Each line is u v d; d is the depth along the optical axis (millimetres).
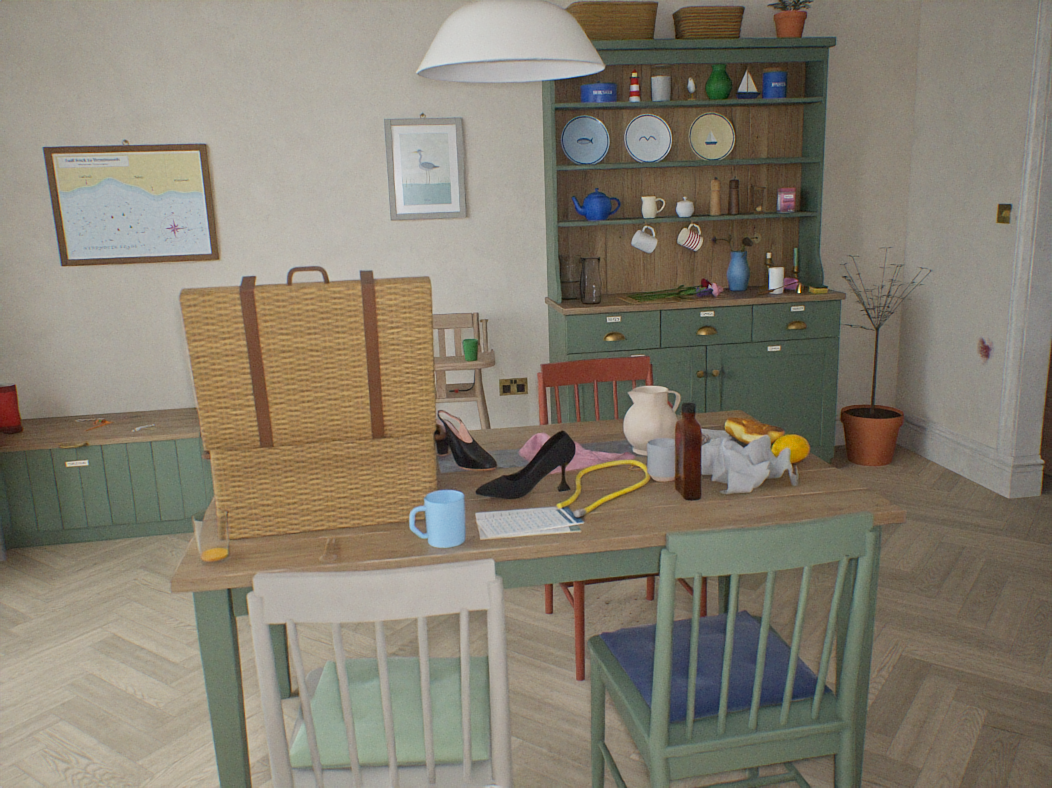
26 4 3842
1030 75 3775
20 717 2608
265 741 2450
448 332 4448
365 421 1823
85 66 3929
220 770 1844
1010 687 2591
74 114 3963
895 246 4736
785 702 1666
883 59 4504
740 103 4206
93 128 3988
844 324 4787
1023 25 3797
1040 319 3901
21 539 3858
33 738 2505
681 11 4076
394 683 1782
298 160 4156
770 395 4306
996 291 4068
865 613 1614
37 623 3176
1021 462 4025
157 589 3412
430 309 1743
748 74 4252
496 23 1844
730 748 1663
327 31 4056
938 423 4564
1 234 4022
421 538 1808
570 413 4153
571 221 4244
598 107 4140
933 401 4592
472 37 1848
